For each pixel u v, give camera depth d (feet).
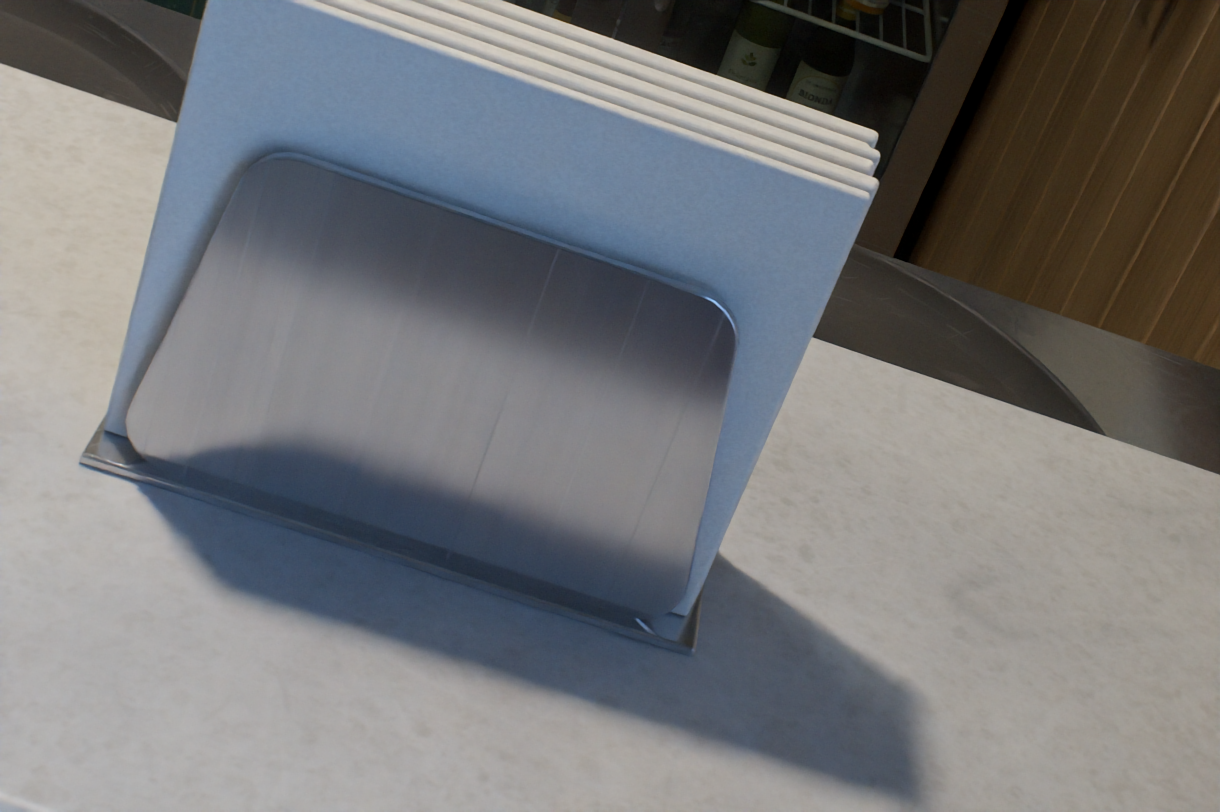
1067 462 2.005
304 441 1.506
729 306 1.449
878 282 3.539
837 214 1.408
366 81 1.384
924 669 1.649
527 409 1.479
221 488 1.529
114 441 1.533
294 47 1.376
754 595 1.655
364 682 1.422
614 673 1.518
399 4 1.401
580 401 1.473
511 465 1.503
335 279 1.438
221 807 1.286
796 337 1.457
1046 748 1.616
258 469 1.521
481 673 1.470
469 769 1.386
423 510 1.528
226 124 1.407
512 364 1.461
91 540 1.449
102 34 3.330
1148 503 1.991
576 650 1.526
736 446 1.505
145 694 1.344
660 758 1.458
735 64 8.835
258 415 1.497
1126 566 1.881
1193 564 1.924
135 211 1.822
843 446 1.891
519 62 1.388
